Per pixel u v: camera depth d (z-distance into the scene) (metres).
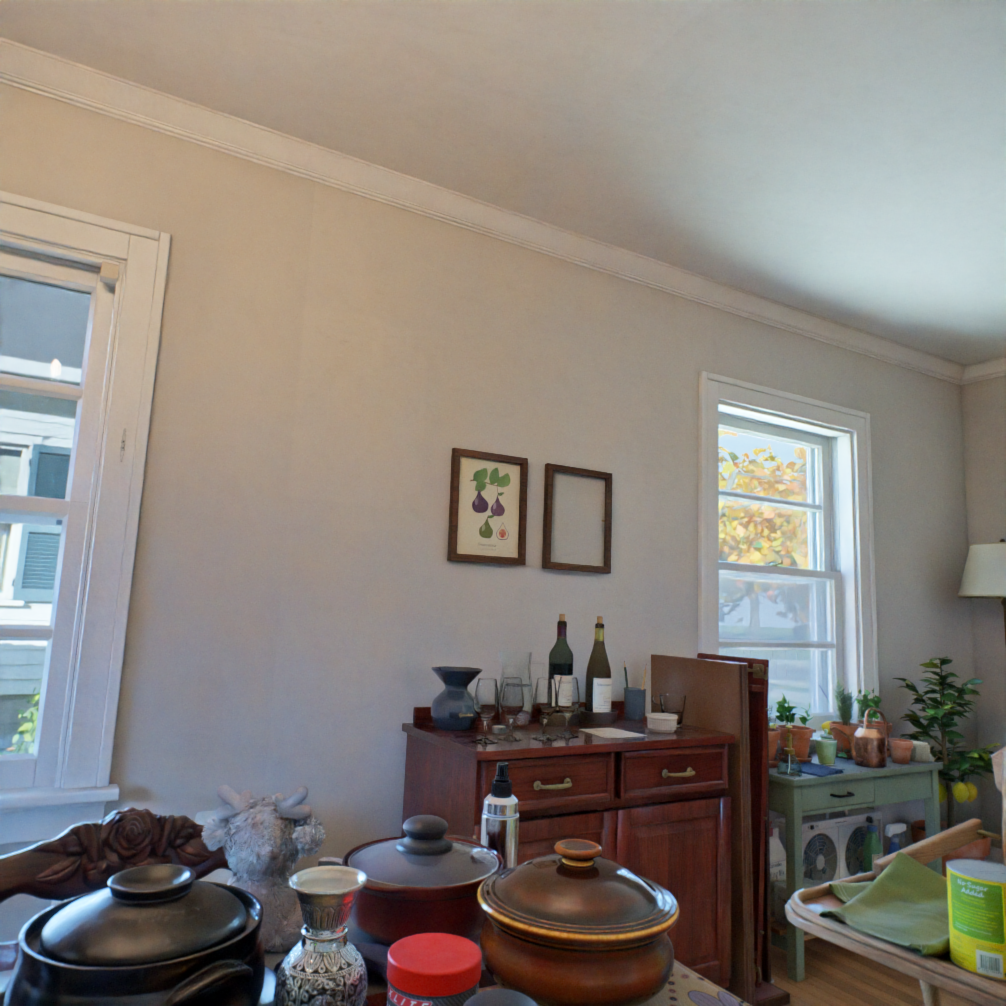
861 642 3.321
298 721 2.096
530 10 1.702
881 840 3.041
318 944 0.608
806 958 2.630
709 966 2.117
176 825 0.999
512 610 2.475
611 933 0.699
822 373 3.409
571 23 1.735
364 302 2.331
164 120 2.070
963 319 3.312
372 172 2.334
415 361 2.397
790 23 1.709
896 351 3.645
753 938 2.241
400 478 2.328
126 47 1.869
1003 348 3.635
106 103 2.003
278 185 2.235
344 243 2.320
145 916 0.625
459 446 2.443
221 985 0.612
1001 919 0.836
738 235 2.665
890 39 1.744
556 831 1.917
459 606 2.381
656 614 2.776
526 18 1.726
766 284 3.046
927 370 3.807
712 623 2.887
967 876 0.858
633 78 1.905
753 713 2.506
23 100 1.923
